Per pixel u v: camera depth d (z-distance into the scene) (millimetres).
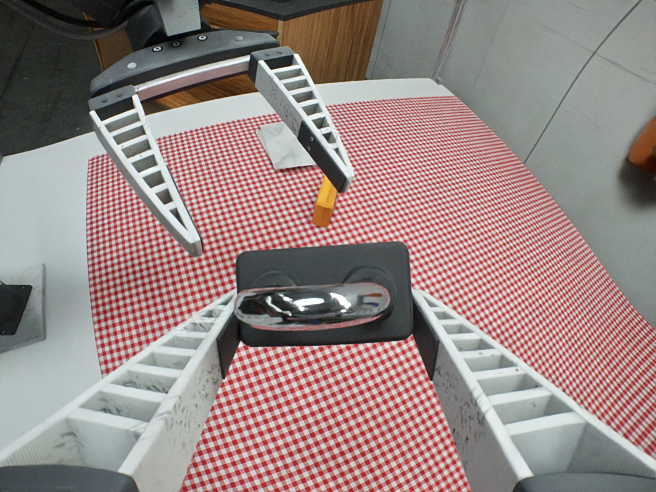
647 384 464
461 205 640
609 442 53
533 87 1042
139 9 191
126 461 50
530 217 657
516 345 482
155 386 82
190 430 76
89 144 608
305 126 186
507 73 1129
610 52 767
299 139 197
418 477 359
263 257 125
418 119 791
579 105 893
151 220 522
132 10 191
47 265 444
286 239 538
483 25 1136
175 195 147
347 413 401
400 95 849
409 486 351
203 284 475
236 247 517
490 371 82
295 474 349
